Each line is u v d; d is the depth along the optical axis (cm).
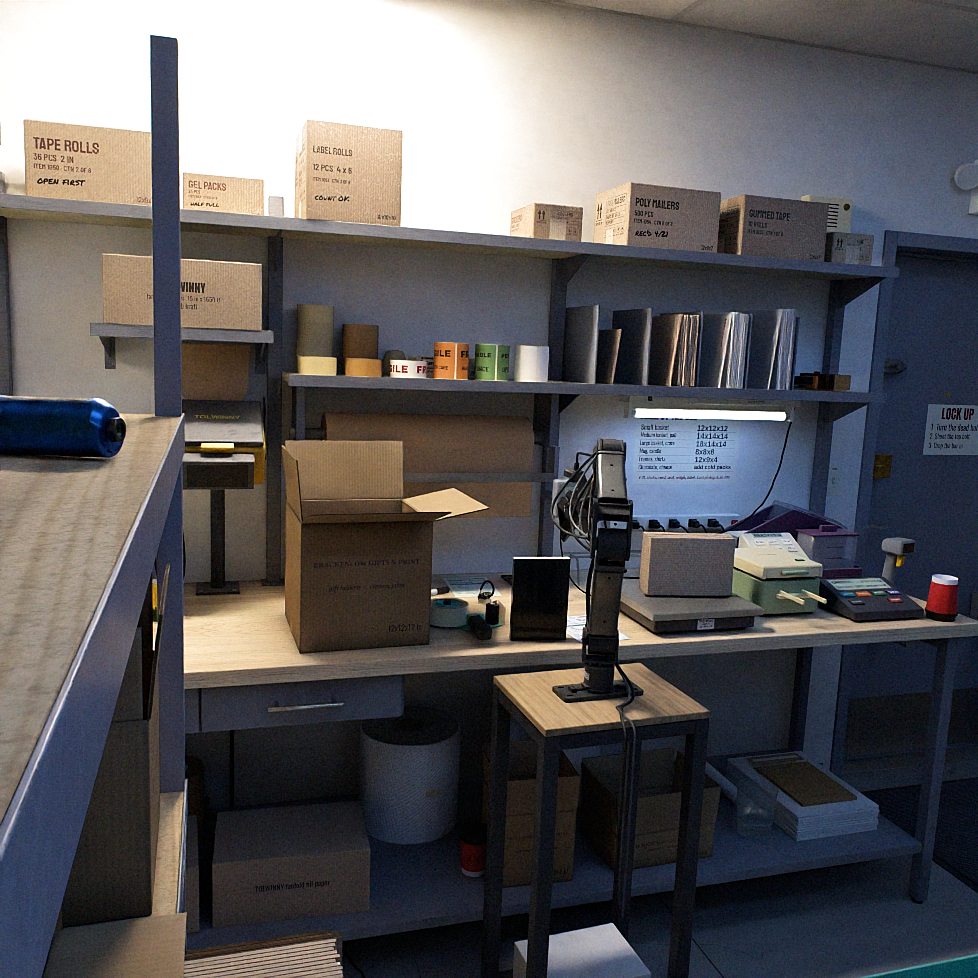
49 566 36.1
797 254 276.1
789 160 301.4
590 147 280.5
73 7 233.9
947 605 255.8
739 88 292.1
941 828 316.9
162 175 103.0
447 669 211.1
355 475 238.2
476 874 242.9
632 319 276.3
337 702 205.0
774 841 267.4
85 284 244.6
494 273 277.6
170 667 111.7
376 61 257.9
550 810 178.4
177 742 113.4
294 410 252.3
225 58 246.3
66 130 213.4
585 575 293.2
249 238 255.2
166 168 103.0
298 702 206.4
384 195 236.4
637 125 283.9
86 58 236.5
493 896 208.1
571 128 277.7
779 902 270.8
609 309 290.6
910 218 318.8
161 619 85.5
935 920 265.2
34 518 45.2
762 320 286.9
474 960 239.3
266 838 226.5
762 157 298.3
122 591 36.2
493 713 203.4
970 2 257.0
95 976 78.1
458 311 276.1
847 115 305.2
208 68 245.4
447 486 258.6
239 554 267.8
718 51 288.1
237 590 255.4
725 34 287.9
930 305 345.7
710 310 301.2
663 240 262.2
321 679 202.5
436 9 260.6
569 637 228.2
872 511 352.4
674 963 196.2
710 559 244.7
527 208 254.7
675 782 275.9
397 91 260.9
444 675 293.1
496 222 275.3
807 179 304.4
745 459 314.0
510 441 263.9
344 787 288.9
